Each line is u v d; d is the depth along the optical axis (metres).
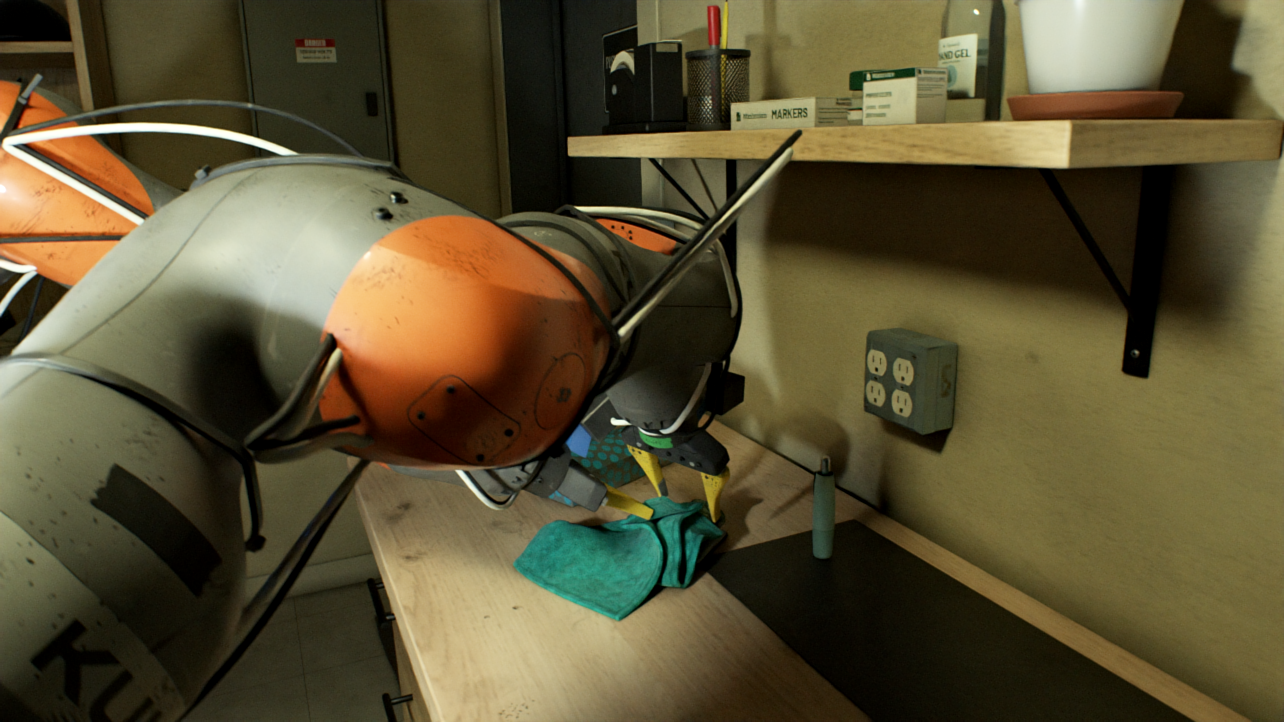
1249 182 0.654
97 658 0.255
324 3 2.218
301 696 2.127
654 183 1.609
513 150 2.459
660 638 0.834
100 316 0.326
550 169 2.518
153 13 2.139
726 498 1.155
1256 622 0.690
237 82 2.255
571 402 0.400
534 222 0.533
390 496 1.190
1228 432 0.695
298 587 2.609
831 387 1.197
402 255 0.354
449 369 0.351
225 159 2.283
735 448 1.339
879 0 1.007
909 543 1.012
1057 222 0.823
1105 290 0.785
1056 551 0.874
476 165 2.572
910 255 1.017
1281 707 0.678
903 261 1.030
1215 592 0.721
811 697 0.738
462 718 0.723
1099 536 0.823
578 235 0.534
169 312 0.341
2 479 0.256
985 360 0.931
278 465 2.514
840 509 1.110
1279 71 0.623
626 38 2.058
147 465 0.288
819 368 1.217
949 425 0.985
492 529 1.081
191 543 0.287
